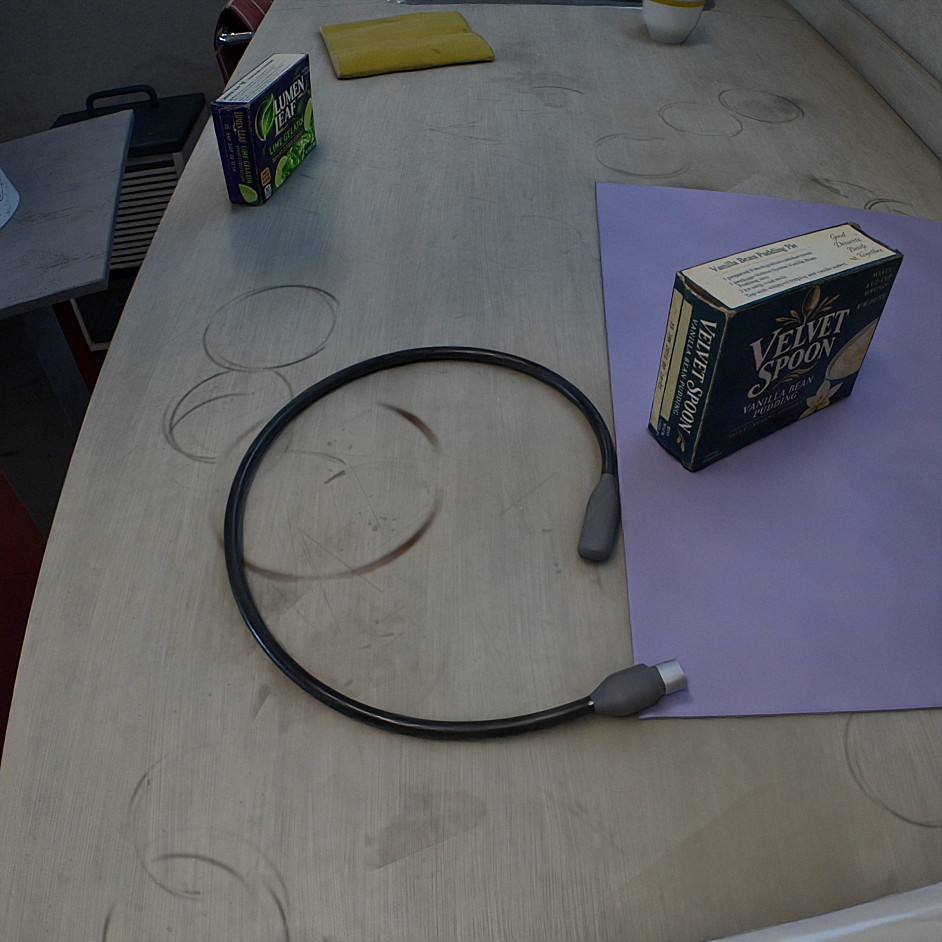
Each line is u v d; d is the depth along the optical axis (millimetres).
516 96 590
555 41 674
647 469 372
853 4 733
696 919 264
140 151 1252
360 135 530
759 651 325
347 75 586
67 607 294
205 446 350
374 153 516
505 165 520
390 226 464
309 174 493
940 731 317
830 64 730
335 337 401
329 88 576
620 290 446
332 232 455
